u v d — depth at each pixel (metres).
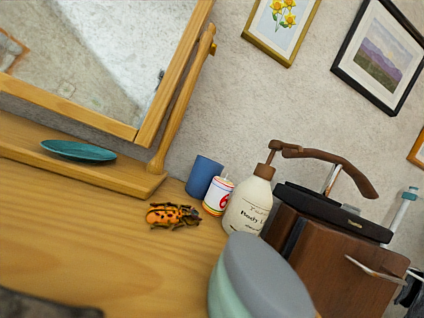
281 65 0.381
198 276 0.104
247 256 0.084
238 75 0.361
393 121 0.492
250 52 0.359
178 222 0.162
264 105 0.387
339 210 0.272
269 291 0.065
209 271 0.112
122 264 0.089
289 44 0.367
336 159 0.340
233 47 0.349
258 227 0.169
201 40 0.237
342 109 0.441
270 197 0.174
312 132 0.431
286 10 0.350
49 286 0.065
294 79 0.394
